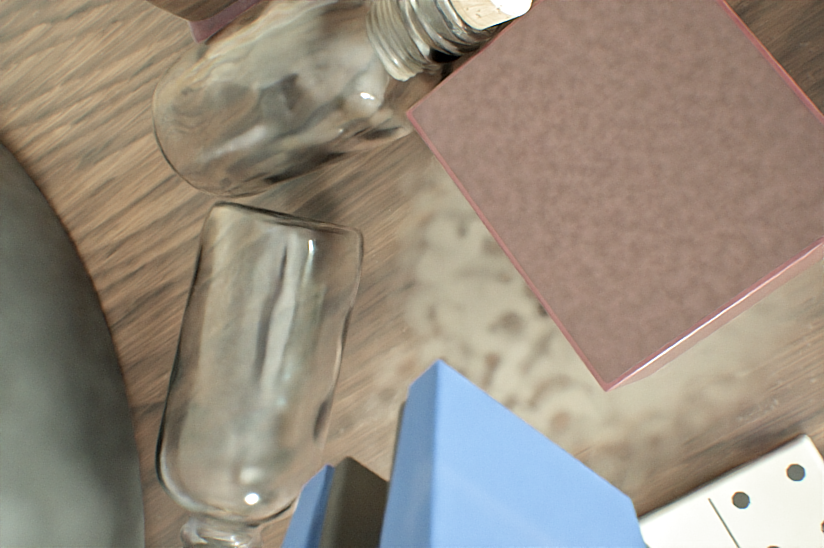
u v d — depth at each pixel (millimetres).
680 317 168
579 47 177
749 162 165
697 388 219
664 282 169
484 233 238
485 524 55
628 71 173
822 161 160
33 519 236
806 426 210
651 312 170
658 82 171
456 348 241
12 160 290
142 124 280
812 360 210
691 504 209
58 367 254
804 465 201
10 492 232
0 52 301
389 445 246
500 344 235
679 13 170
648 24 172
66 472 246
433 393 64
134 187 280
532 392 233
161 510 271
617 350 172
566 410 230
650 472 222
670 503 213
